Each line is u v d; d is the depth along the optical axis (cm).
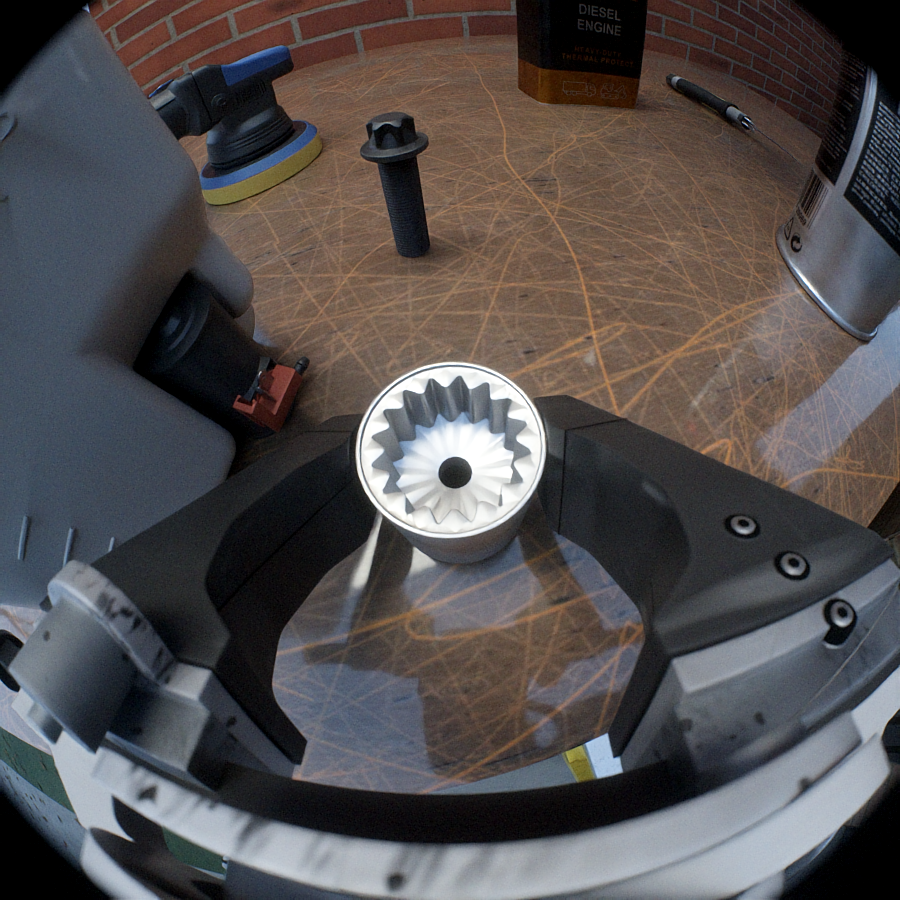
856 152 6.5
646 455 6.4
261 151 20.5
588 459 7.4
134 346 7.9
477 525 8.1
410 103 27.2
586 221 18.0
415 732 10.0
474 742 9.7
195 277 9.7
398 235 16.4
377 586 12.0
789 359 13.9
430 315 16.0
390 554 12.3
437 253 17.5
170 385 9.6
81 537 6.5
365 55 42.6
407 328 15.8
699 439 12.9
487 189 19.6
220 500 6.5
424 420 10.8
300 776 9.3
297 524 7.5
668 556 5.0
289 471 7.4
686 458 6.1
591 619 11.0
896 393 12.5
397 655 11.1
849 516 10.7
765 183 20.9
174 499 9.7
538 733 9.7
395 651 11.1
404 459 10.9
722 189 19.8
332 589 12.0
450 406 10.4
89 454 6.5
